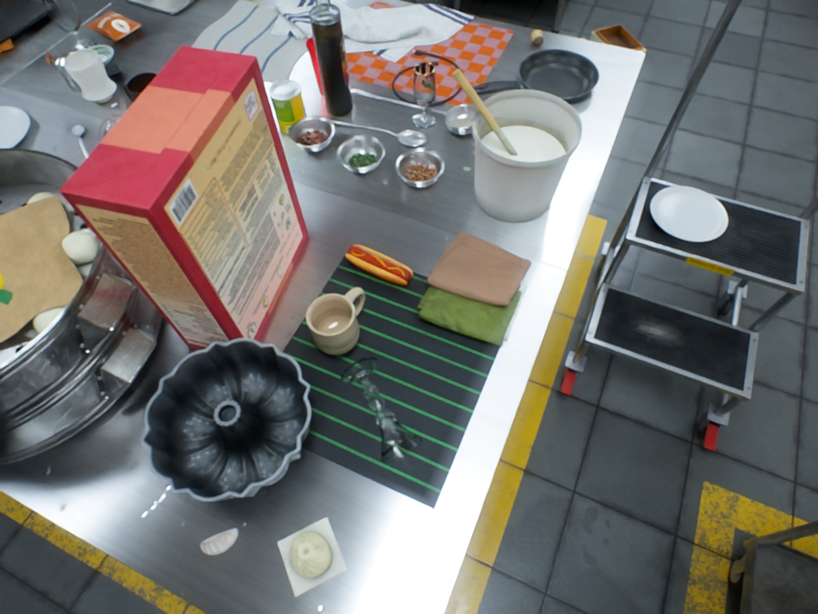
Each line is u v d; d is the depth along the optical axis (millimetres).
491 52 1447
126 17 1609
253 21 1572
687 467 1613
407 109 1331
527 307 1006
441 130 1285
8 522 1596
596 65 1401
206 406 910
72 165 918
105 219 664
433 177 1179
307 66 1443
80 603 1473
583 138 1252
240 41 1518
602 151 1226
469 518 808
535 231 1105
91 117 1358
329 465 859
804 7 2915
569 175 1189
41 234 943
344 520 812
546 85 1356
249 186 833
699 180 2249
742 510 1543
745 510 1542
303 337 986
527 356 951
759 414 1694
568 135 1050
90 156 667
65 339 775
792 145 2342
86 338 802
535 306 1007
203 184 711
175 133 686
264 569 780
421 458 858
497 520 1551
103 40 1546
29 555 1544
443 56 1444
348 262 1077
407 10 1558
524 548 1509
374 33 1465
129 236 685
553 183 1036
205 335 912
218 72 754
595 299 1751
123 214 641
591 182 1175
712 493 1571
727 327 1554
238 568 782
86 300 788
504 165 982
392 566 776
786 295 1404
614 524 1534
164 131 688
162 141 678
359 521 811
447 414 896
